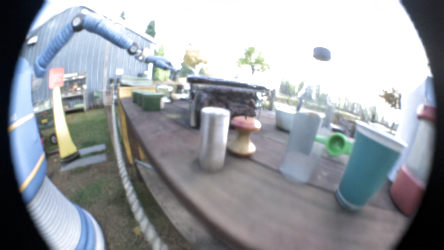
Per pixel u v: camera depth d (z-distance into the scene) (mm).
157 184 787
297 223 85
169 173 151
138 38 3927
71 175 584
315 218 85
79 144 1145
